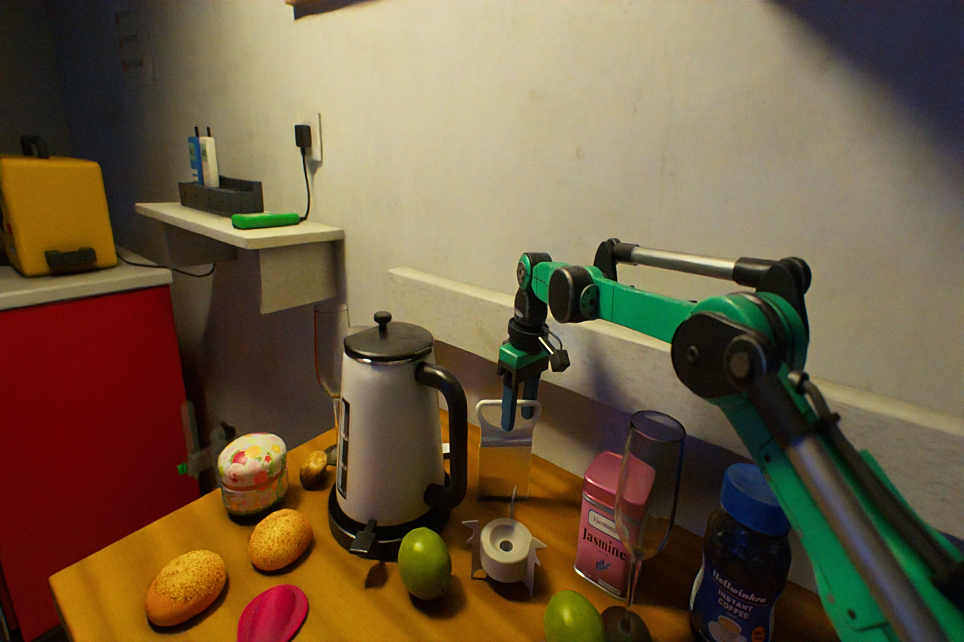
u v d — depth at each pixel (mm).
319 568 530
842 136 454
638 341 575
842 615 227
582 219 641
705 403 537
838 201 466
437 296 776
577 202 640
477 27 686
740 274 334
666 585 541
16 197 1130
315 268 980
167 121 1429
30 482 1172
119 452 1328
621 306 418
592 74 594
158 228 1650
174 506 1489
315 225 991
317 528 586
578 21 592
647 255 427
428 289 786
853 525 189
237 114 1161
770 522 409
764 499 413
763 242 513
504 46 664
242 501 572
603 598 518
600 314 450
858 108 443
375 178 888
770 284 306
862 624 217
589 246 642
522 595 515
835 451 235
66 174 1200
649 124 563
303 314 1148
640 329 396
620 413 661
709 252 549
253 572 520
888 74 426
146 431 1378
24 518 1175
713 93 515
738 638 438
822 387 478
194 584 463
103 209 1278
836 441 232
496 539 535
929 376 449
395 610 488
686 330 284
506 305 690
